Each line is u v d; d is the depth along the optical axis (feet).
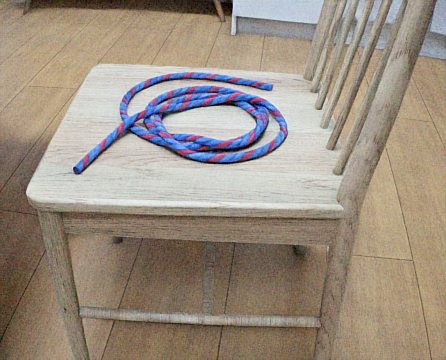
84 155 2.305
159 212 2.079
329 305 2.467
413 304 3.553
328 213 2.094
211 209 2.073
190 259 3.870
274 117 2.656
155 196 2.086
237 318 2.594
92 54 6.993
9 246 3.868
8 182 4.538
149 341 3.240
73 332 2.621
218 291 3.623
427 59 7.522
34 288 3.539
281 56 7.151
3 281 3.566
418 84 6.696
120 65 3.124
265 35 7.827
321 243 2.233
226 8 8.897
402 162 5.079
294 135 2.519
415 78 6.857
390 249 4.030
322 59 2.791
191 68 3.115
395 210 4.441
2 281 3.565
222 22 8.245
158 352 3.173
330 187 2.184
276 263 3.871
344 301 3.577
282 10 7.355
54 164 2.239
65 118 2.573
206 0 9.233
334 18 2.654
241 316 2.604
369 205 4.486
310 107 2.768
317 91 2.935
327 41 2.730
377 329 3.369
